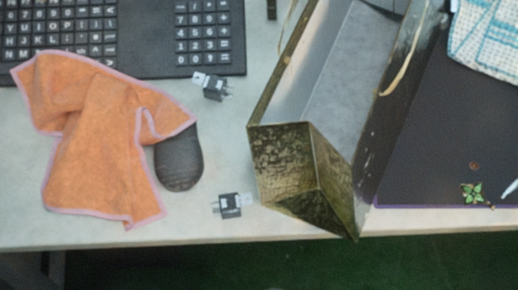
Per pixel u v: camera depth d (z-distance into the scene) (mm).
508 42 1149
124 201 1082
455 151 1103
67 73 1147
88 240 1080
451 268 1809
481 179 1089
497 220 1071
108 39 1161
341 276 1811
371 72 1144
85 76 1147
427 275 1806
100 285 1821
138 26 1170
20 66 1149
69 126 1117
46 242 1081
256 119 876
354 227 1011
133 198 1083
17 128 1138
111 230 1084
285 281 1811
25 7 1180
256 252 1836
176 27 1168
